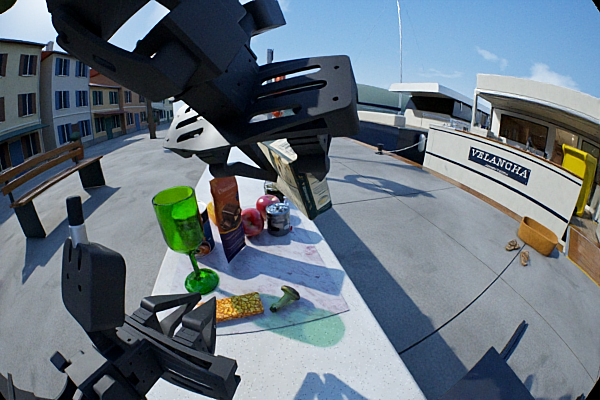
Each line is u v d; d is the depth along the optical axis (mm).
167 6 61
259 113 103
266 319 298
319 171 130
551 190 1407
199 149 114
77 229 63
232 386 96
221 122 113
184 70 56
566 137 2293
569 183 1020
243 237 456
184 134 131
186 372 91
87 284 55
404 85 7755
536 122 2852
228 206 389
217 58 62
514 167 2162
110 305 64
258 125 98
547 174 1471
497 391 79
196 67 60
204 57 58
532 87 2138
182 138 146
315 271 408
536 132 4869
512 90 2827
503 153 2370
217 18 54
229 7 60
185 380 93
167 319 161
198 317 140
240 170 174
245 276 390
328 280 383
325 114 85
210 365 103
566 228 1072
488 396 82
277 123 93
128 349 72
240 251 463
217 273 391
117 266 75
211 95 91
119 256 80
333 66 92
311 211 229
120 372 59
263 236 522
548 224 1462
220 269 403
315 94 90
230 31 62
